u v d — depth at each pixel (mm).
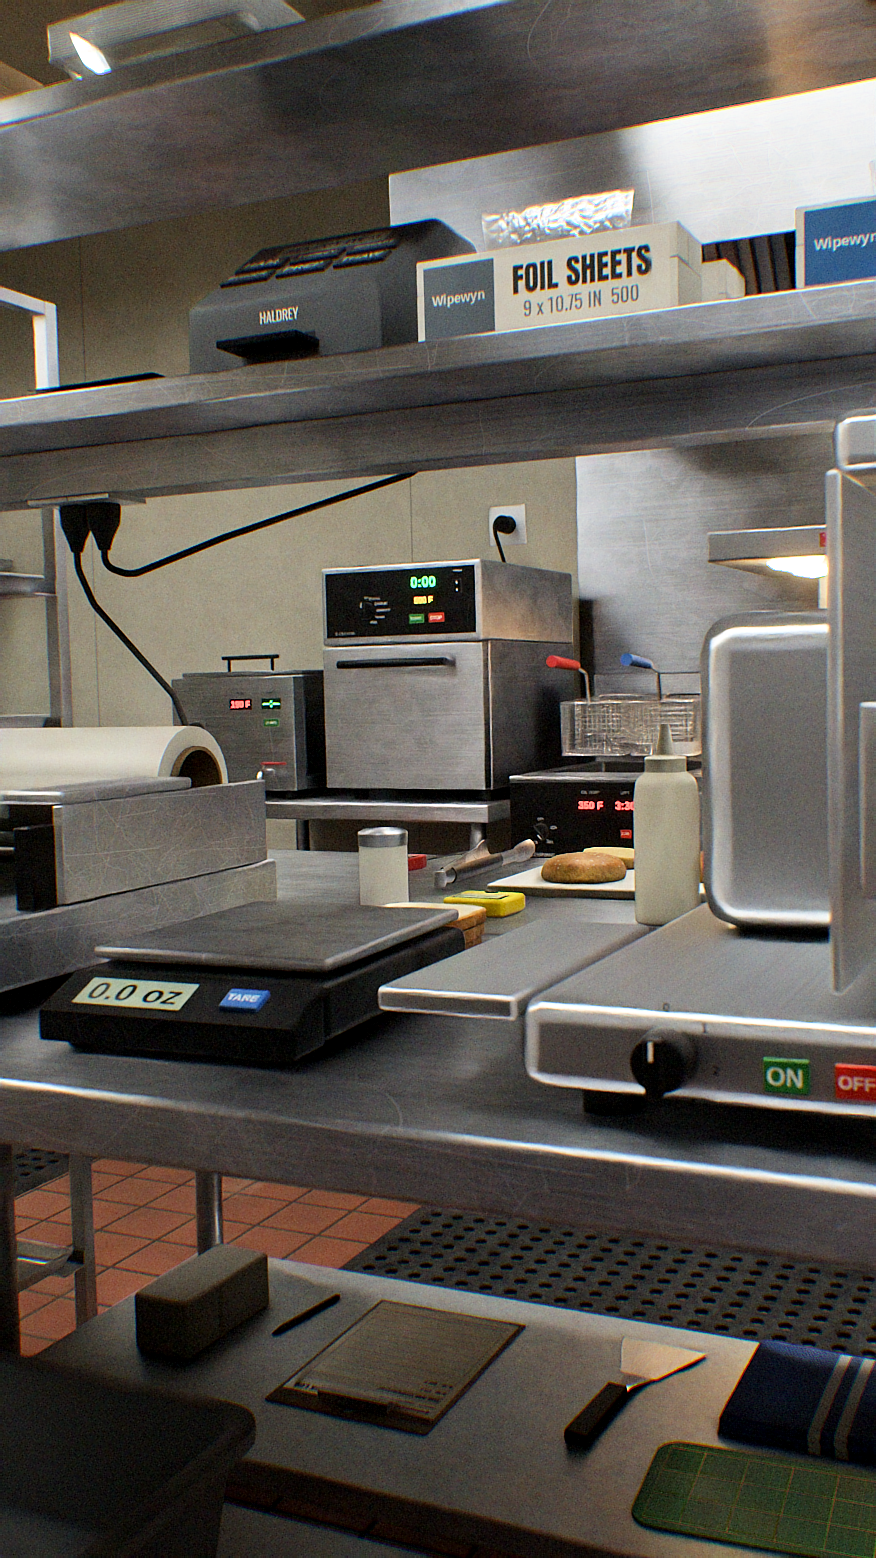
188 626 4800
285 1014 971
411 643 3656
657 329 1194
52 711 2128
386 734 3667
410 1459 1695
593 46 1317
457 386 1343
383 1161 839
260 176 1629
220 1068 976
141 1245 3027
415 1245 2963
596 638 4183
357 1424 1779
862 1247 724
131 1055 1017
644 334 1199
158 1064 990
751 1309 2624
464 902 1584
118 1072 972
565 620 4057
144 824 1330
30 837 1194
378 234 1481
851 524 775
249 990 999
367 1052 1009
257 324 1414
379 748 3679
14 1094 957
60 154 1547
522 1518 1570
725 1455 1680
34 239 1834
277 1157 871
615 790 3349
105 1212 3225
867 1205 721
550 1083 827
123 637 1642
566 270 1257
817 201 2736
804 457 3895
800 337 1183
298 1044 959
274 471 1510
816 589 3906
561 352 1231
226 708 3890
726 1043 777
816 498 3889
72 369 4930
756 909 1001
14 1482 1583
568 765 4086
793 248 3865
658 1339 1987
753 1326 2556
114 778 1397
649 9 1247
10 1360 1602
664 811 1478
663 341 1193
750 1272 2794
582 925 1065
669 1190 765
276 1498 2069
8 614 5126
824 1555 1485
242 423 1502
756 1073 771
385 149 1556
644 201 2878
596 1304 2661
